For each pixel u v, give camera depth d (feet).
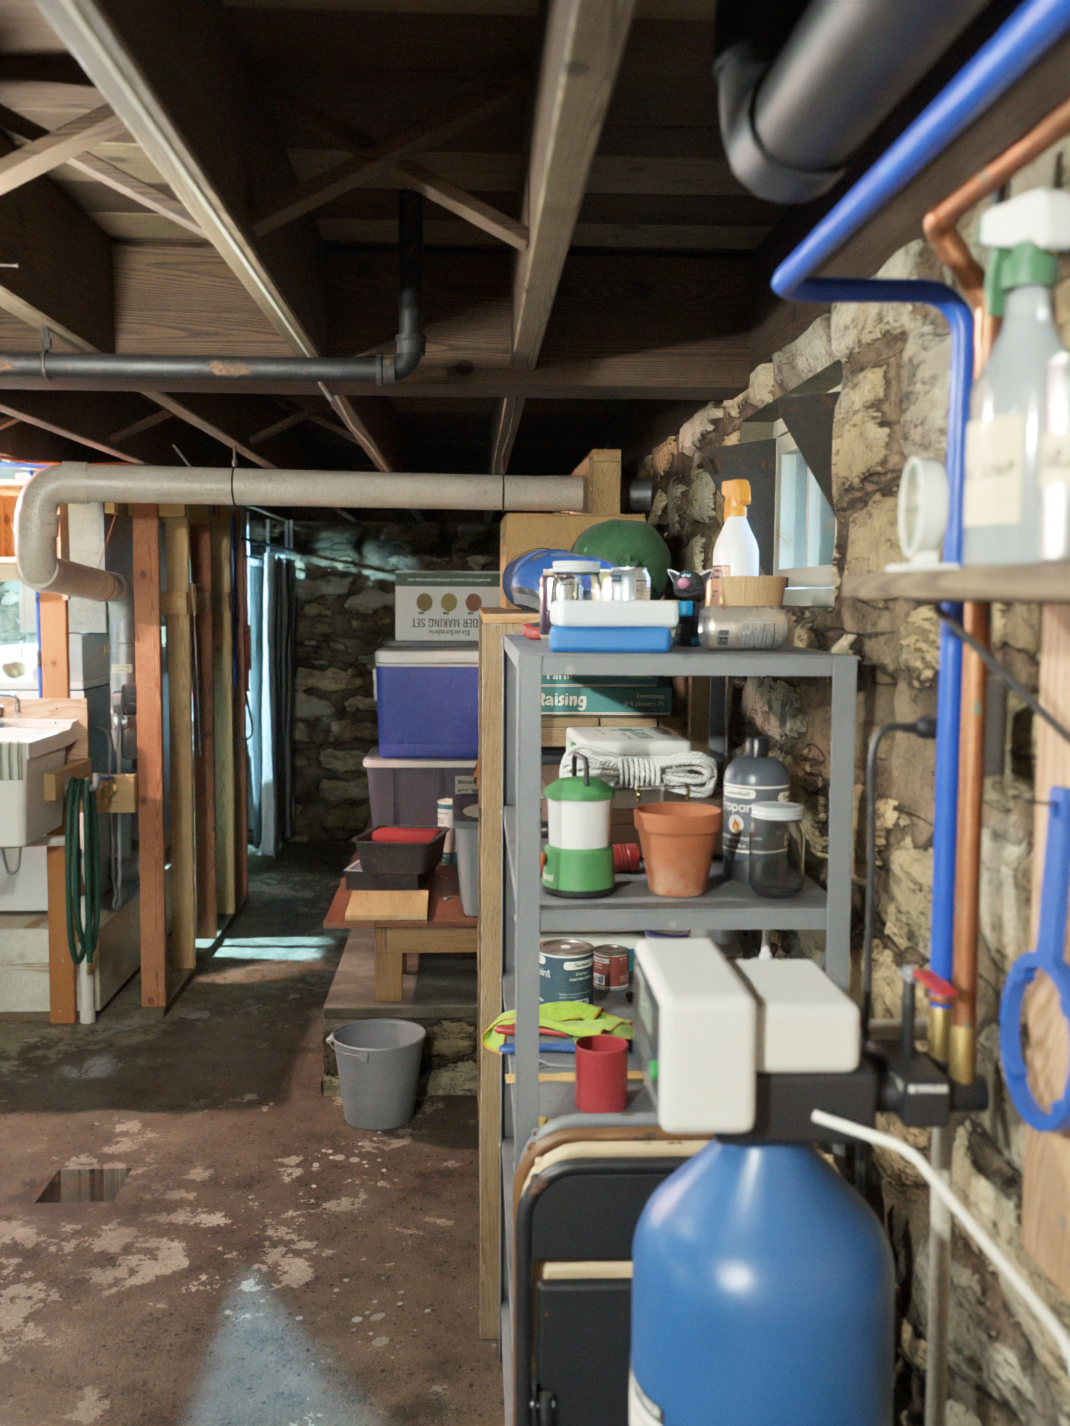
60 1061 14.916
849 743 5.928
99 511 15.527
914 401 5.534
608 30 3.523
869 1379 3.945
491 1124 9.287
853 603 6.565
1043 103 4.353
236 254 5.890
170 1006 16.725
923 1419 5.597
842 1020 3.910
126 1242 10.803
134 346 8.689
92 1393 8.804
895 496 5.987
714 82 5.946
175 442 16.876
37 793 14.531
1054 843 3.539
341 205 7.829
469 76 5.892
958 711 4.182
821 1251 3.917
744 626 6.327
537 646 6.731
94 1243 10.789
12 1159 12.368
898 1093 4.052
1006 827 4.658
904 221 5.720
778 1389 3.848
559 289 8.781
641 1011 4.248
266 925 20.983
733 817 6.572
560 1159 5.663
